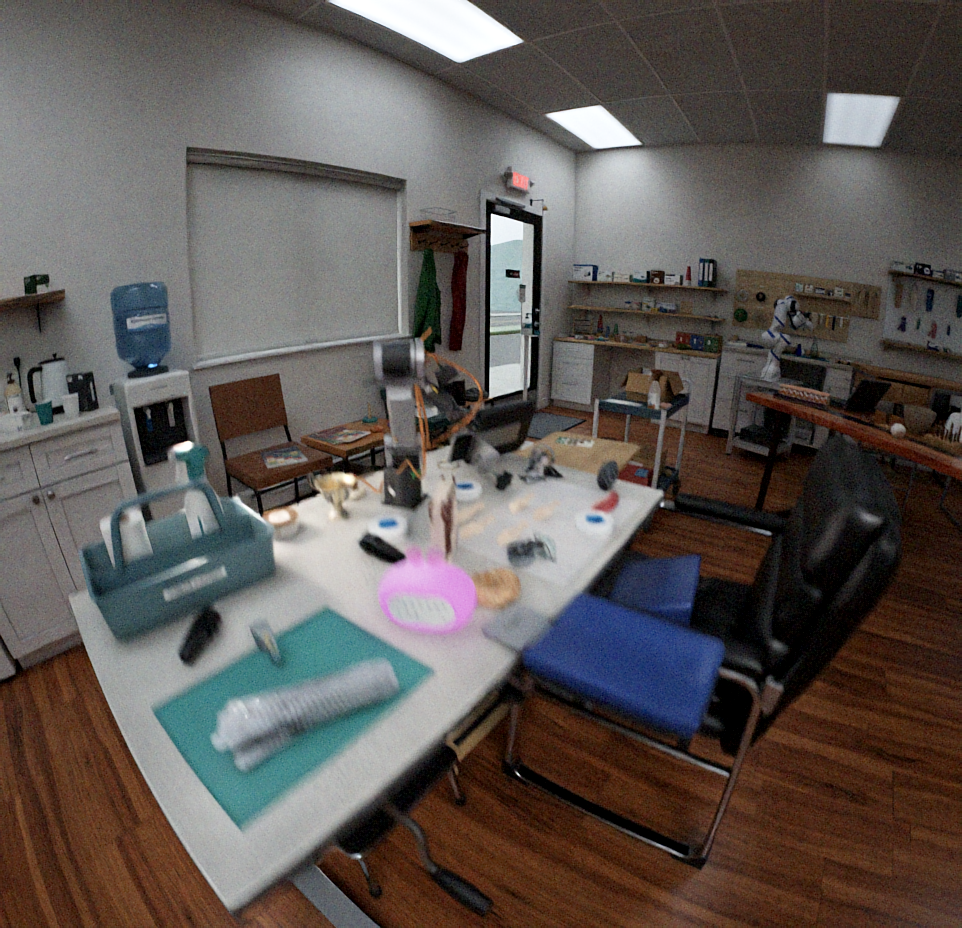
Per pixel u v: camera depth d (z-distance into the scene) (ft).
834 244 11.245
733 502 9.277
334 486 3.400
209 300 7.122
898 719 3.607
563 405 17.326
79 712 3.691
